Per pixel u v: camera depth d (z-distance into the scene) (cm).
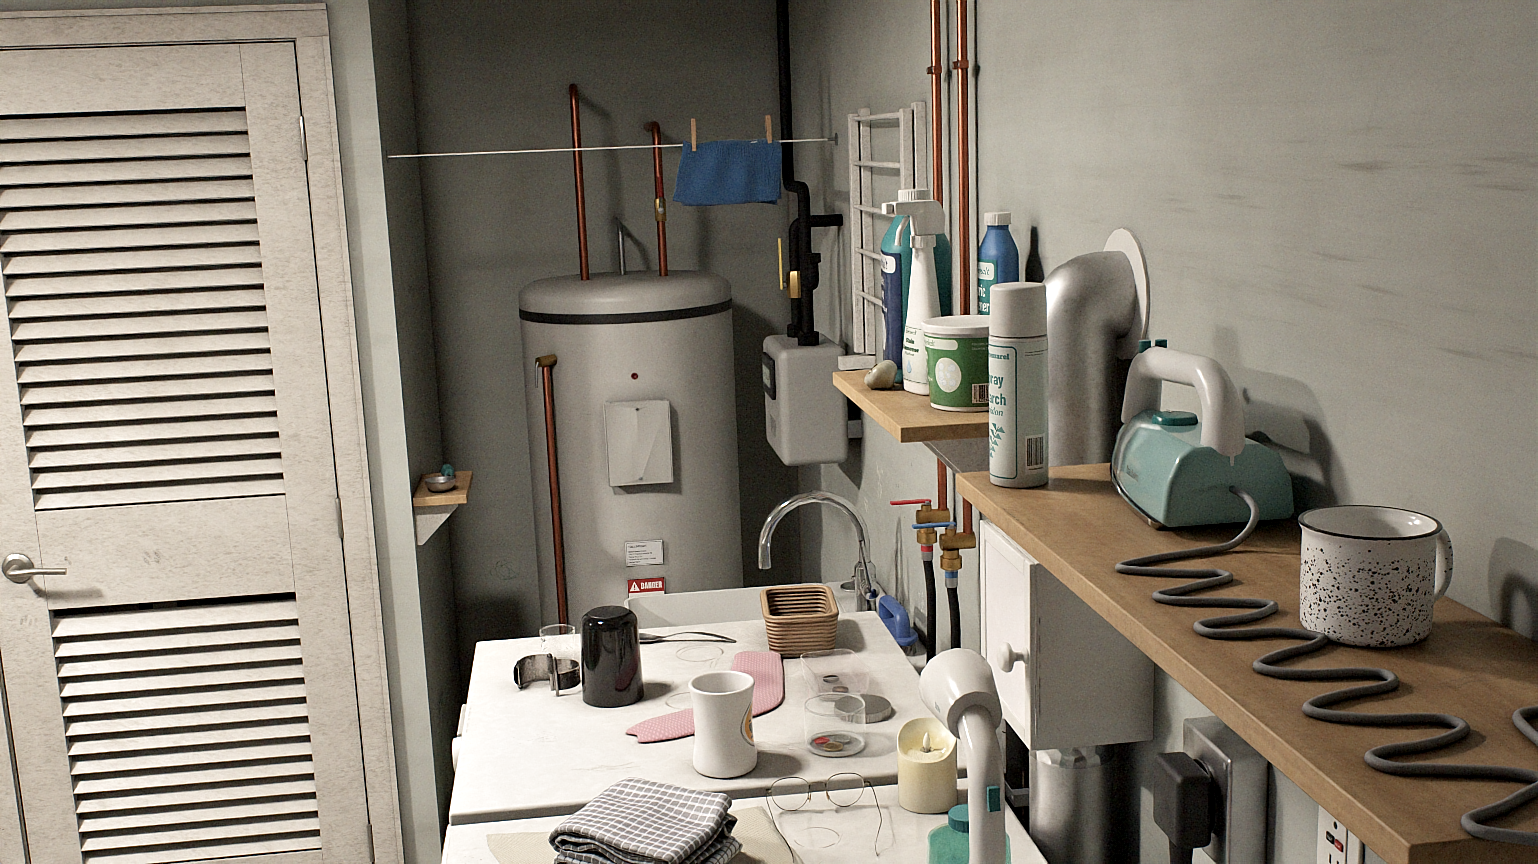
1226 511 129.7
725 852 174.7
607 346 360.1
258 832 344.2
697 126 413.4
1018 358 146.7
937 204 201.6
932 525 237.6
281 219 319.1
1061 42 187.5
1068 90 186.1
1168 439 134.4
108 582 328.7
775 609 258.3
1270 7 132.8
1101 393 168.7
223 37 309.8
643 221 416.3
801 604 258.4
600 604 373.9
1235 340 143.9
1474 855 74.2
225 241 318.6
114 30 306.6
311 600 335.3
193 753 339.9
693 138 336.2
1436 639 102.2
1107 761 178.2
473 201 409.2
